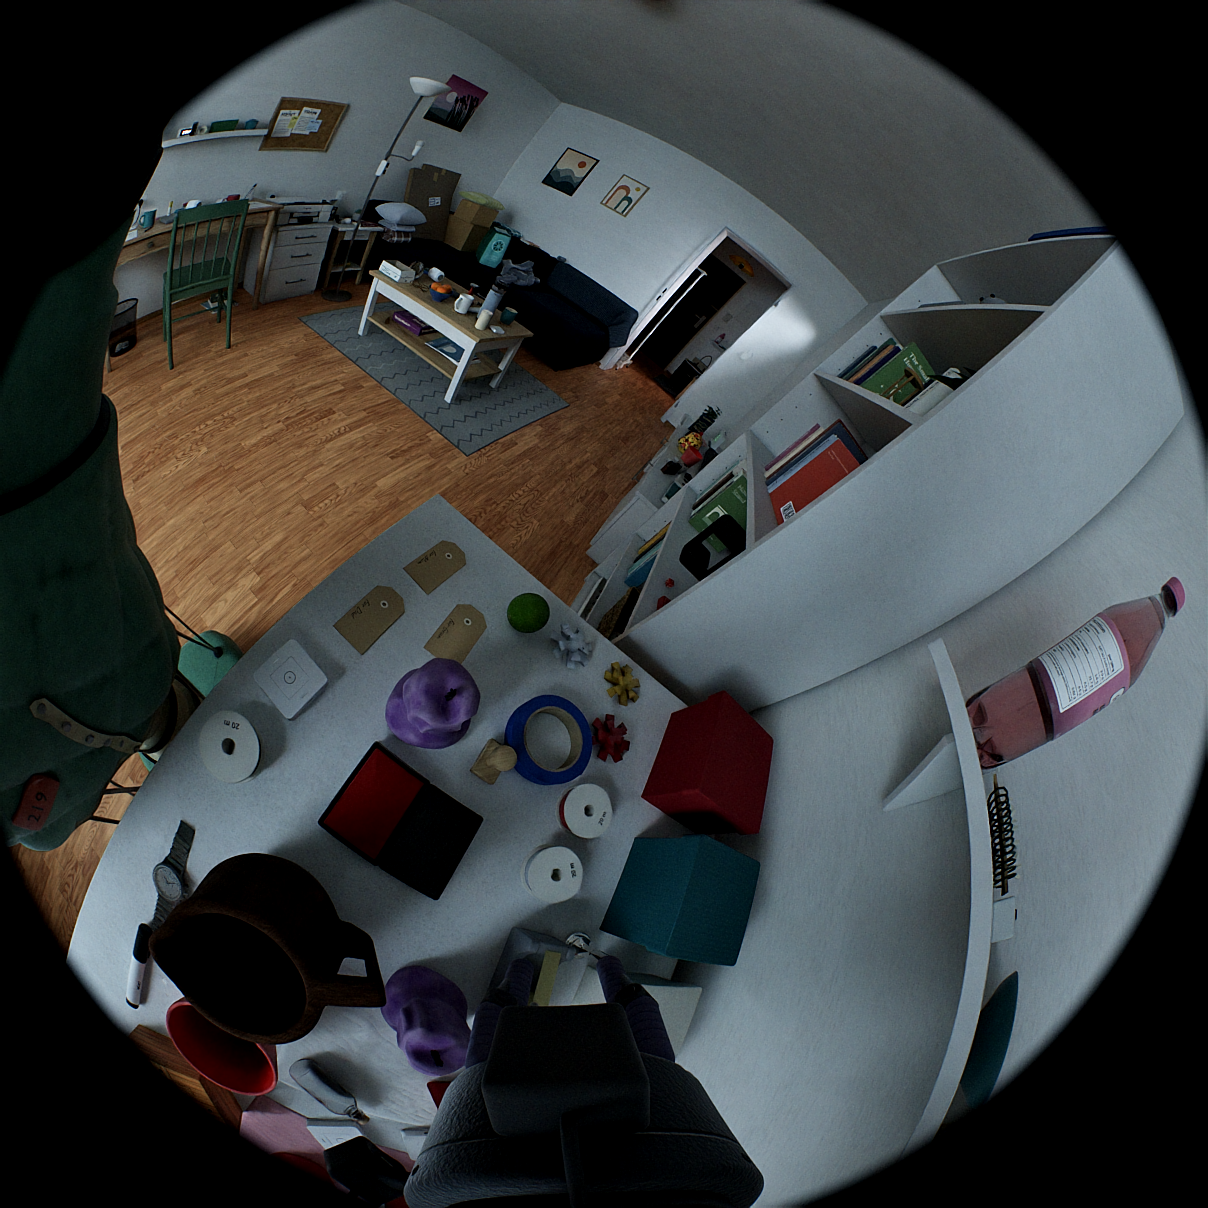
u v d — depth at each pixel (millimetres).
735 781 432
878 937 197
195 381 818
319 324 1435
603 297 2615
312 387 1257
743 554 482
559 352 2548
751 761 469
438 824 314
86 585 65
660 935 270
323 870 222
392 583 415
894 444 300
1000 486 241
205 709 215
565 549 1733
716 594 534
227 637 631
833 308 2102
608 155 1722
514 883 323
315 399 1244
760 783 459
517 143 1647
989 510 266
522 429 2018
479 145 1456
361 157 903
